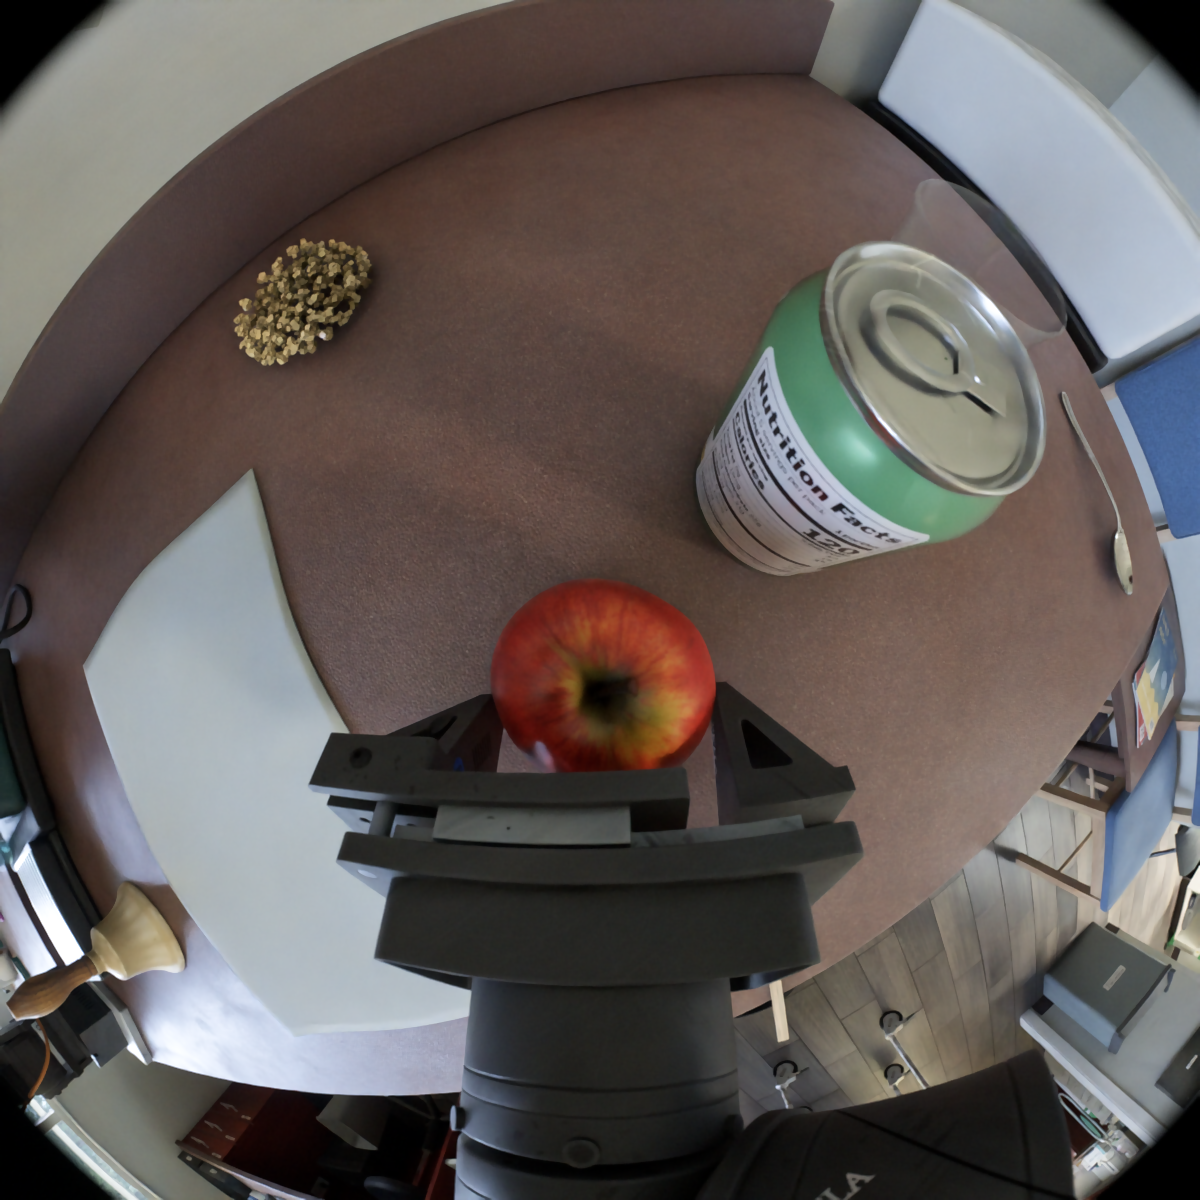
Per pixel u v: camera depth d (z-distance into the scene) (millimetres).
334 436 178
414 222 184
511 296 180
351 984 162
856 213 182
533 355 178
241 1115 577
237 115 93
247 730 170
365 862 72
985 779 165
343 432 178
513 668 116
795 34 146
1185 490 418
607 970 59
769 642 171
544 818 82
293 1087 155
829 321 59
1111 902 531
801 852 68
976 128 153
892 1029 885
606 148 186
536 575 173
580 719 117
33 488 158
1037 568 170
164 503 178
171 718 171
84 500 181
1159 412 417
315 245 169
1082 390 176
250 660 171
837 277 65
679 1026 54
